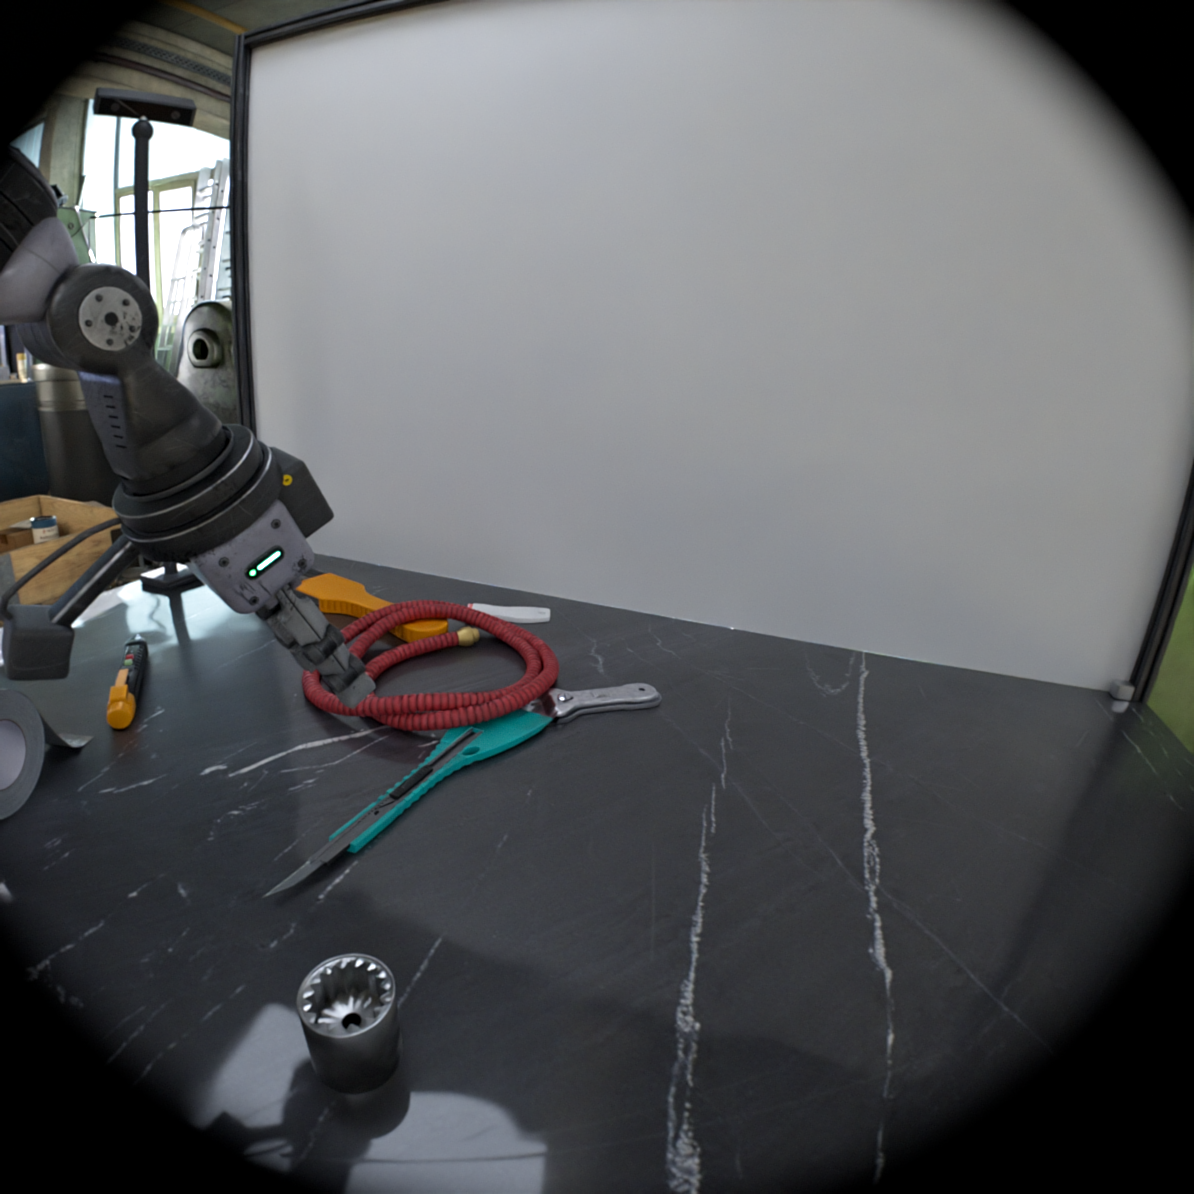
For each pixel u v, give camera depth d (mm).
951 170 558
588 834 406
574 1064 256
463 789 443
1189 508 546
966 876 374
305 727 502
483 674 611
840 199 600
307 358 863
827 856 393
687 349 692
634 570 783
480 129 699
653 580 779
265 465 249
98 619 665
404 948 311
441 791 439
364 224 780
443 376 800
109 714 461
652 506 753
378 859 371
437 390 808
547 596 830
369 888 348
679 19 597
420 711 502
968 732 547
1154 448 558
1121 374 552
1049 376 578
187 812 391
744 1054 263
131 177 6070
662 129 636
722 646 708
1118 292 534
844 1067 254
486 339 767
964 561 652
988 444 615
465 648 665
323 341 847
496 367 773
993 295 576
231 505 232
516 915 339
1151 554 583
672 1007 287
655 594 783
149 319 196
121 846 353
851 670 665
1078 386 570
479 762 475
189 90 3742
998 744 528
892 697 609
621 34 620
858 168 586
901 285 603
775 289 645
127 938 290
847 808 442
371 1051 229
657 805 438
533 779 459
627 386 725
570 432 763
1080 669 636
